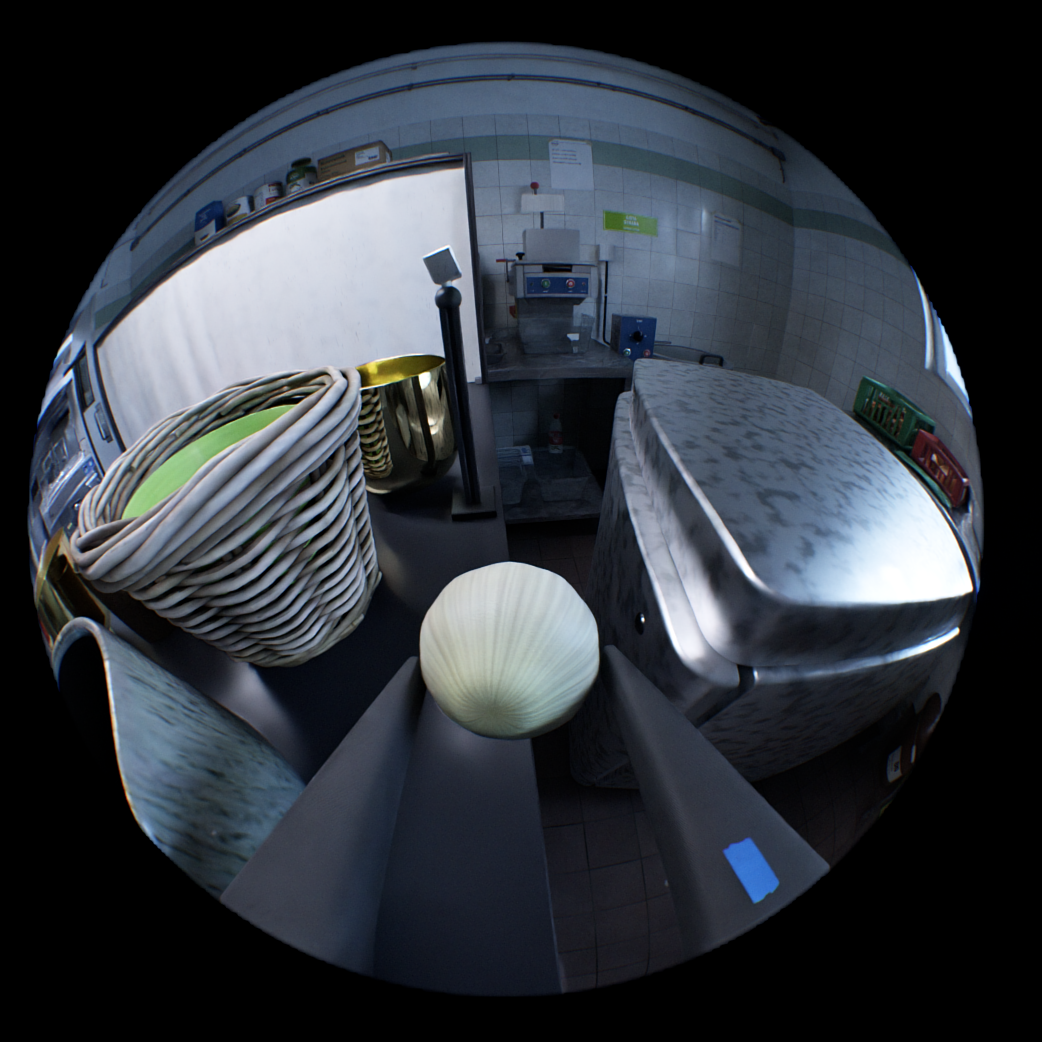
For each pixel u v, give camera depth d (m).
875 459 0.320
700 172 0.888
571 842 0.646
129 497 0.185
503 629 0.088
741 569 0.200
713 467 0.299
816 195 0.578
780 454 0.322
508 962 0.073
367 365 0.460
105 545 0.089
